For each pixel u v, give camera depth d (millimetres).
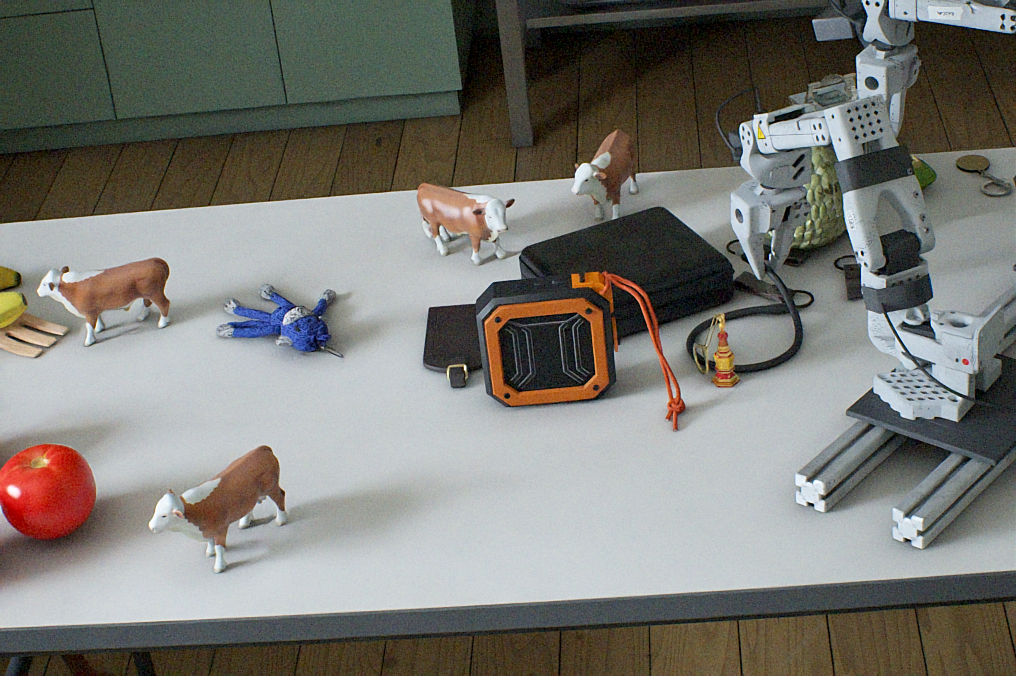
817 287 2019
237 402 1949
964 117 3987
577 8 4136
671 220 2065
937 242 2071
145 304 2096
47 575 1740
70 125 4281
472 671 2721
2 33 4103
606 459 1804
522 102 4021
